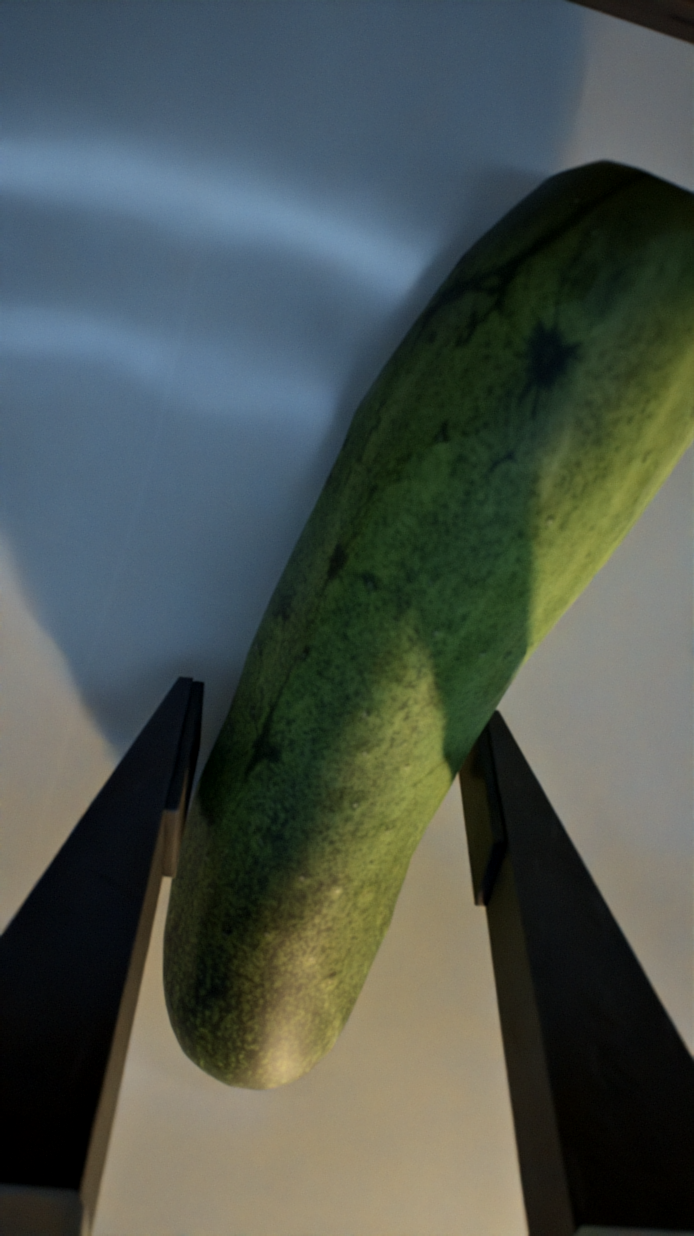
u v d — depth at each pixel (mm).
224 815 164
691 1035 223
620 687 197
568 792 203
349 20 160
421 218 169
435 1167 231
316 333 174
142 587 187
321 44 161
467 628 146
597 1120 117
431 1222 236
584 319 131
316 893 162
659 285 131
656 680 196
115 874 138
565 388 133
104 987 123
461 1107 226
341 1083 223
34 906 132
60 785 198
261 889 161
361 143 166
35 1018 119
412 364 144
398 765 157
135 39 160
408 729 153
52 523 183
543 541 140
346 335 175
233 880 163
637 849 208
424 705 152
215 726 196
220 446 180
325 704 153
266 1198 232
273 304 173
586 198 134
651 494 150
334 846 159
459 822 204
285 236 169
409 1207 234
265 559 186
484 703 159
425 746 156
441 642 146
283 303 173
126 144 164
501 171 168
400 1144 229
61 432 178
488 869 158
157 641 190
